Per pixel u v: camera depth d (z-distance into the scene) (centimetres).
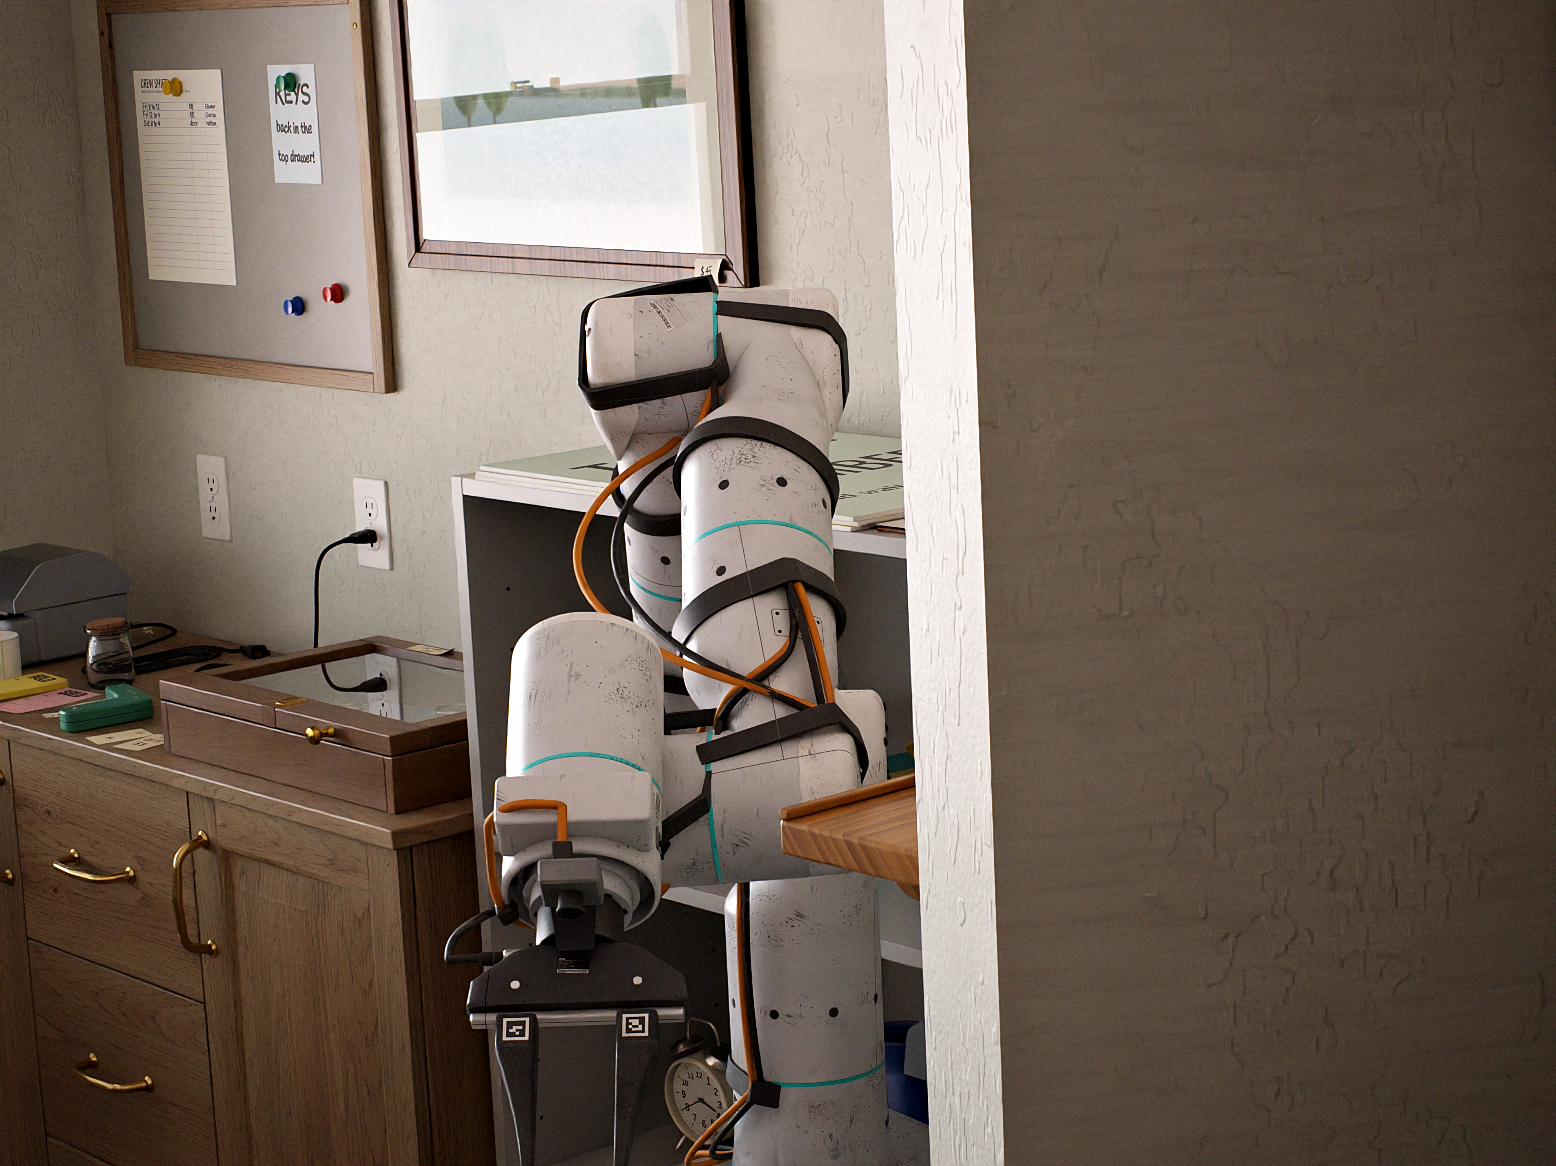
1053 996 154.0
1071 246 148.1
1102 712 152.2
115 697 408.6
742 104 357.3
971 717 153.4
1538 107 152.6
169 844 384.7
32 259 460.5
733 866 217.6
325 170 418.1
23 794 409.5
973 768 153.8
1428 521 154.7
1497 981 159.7
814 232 353.9
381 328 413.2
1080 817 152.8
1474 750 157.3
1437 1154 160.4
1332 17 149.4
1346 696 155.1
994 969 153.5
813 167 352.4
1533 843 158.9
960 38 145.8
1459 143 151.9
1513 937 159.5
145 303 455.3
